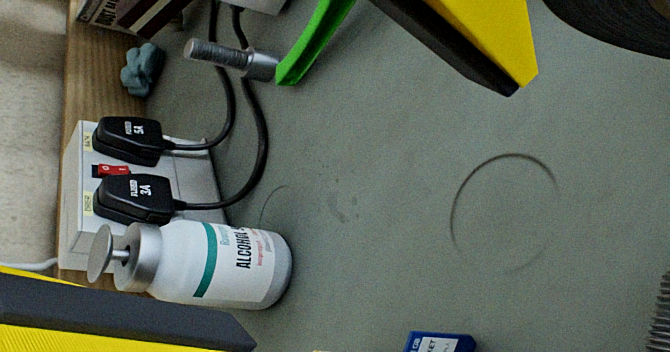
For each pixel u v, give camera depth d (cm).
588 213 25.8
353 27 45.4
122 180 49.5
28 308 6.2
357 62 43.7
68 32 96.4
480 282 29.6
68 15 101.7
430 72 36.7
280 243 44.2
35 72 87.7
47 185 70.7
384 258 35.9
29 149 74.4
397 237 35.4
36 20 99.4
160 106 81.0
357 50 44.1
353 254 38.4
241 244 42.6
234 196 52.1
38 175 71.4
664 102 24.3
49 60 91.5
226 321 8.4
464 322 29.8
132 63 82.8
